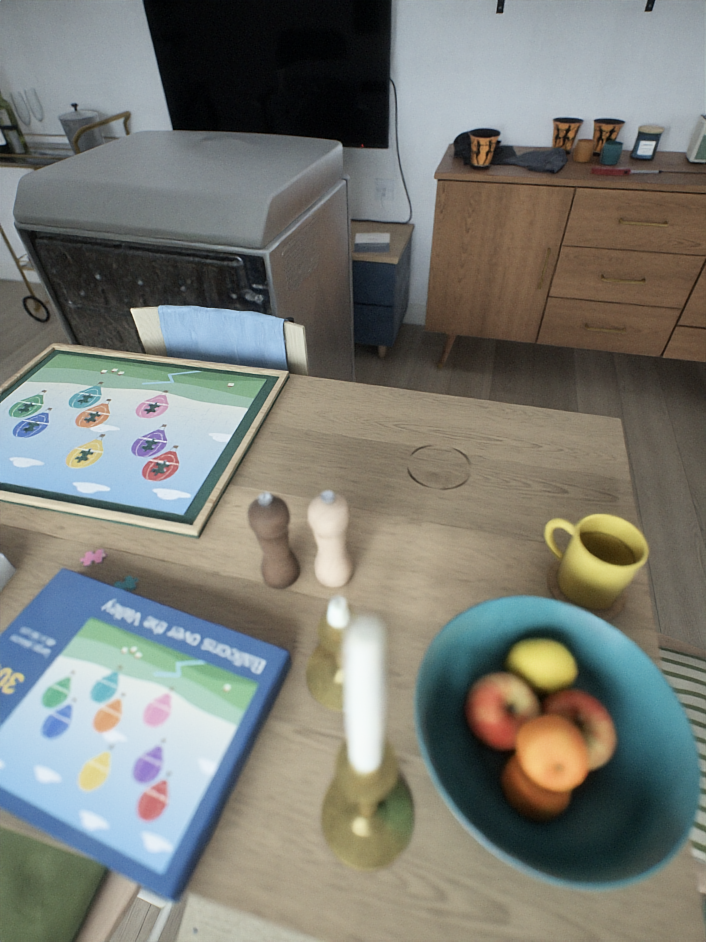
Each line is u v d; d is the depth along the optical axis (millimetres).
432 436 891
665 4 1655
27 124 2475
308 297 1446
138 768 498
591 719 483
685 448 1938
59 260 1390
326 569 656
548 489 796
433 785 513
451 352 2455
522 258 1897
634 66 1775
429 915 443
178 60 2030
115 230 1258
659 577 1540
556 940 430
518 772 472
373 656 239
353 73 1911
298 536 742
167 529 745
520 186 1738
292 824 493
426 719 491
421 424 915
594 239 1791
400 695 577
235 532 750
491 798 488
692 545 1619
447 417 928
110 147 1517
